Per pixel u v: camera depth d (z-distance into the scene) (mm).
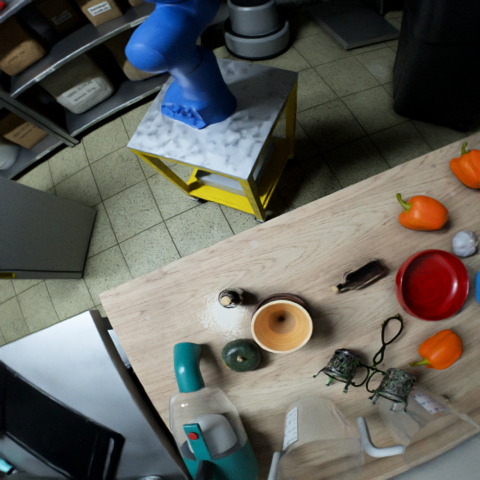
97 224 1591
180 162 804
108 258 1555
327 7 1521
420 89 1129
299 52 1577
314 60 1556
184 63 499
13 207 1000
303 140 1497
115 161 1630
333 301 539
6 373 583
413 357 502
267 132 756
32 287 1607
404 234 537
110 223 1580
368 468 454
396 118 1446
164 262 1509
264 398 531
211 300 570
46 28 1088
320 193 1450
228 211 1499
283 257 563
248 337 551
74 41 1039
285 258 562
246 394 536
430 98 1172
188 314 572
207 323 564
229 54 1636
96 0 866
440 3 564
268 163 1277
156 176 1579
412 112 1357
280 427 517
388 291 527
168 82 822
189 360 487
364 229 549
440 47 799
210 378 549
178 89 686
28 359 588
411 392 437
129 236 1554
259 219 1360
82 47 1020
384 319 521
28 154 1607
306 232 563
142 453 524
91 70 1297
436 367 440
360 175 1435
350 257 546
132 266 1530
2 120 1257
